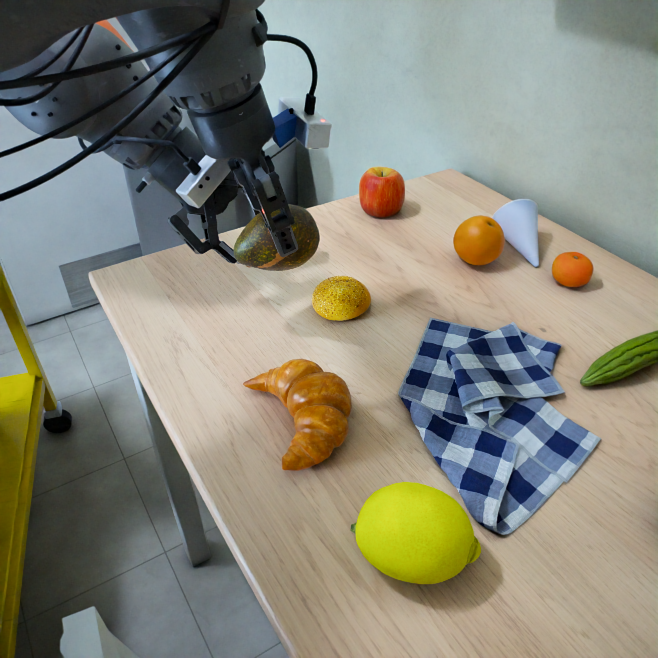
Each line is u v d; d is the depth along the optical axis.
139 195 1.556
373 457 0.552
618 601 0.439
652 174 0.778
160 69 0.435
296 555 0.472
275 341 0.686
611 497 0.514
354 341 0.687
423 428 0.565
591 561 0.466
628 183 0.814
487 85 0.975
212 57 0.464
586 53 0.800
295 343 0.684
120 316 0.724
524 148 0.954
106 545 1.272
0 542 1.036
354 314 0.708
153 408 0.927
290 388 0.575
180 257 0.834
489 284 0.781
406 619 0.430
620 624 0.425
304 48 0.510
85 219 1.795
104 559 1.245
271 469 0.540
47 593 1.182
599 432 0.575
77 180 1.717
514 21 0.884
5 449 1.207
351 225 0.908
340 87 1.356
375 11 1.156
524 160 0.963
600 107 0.811
